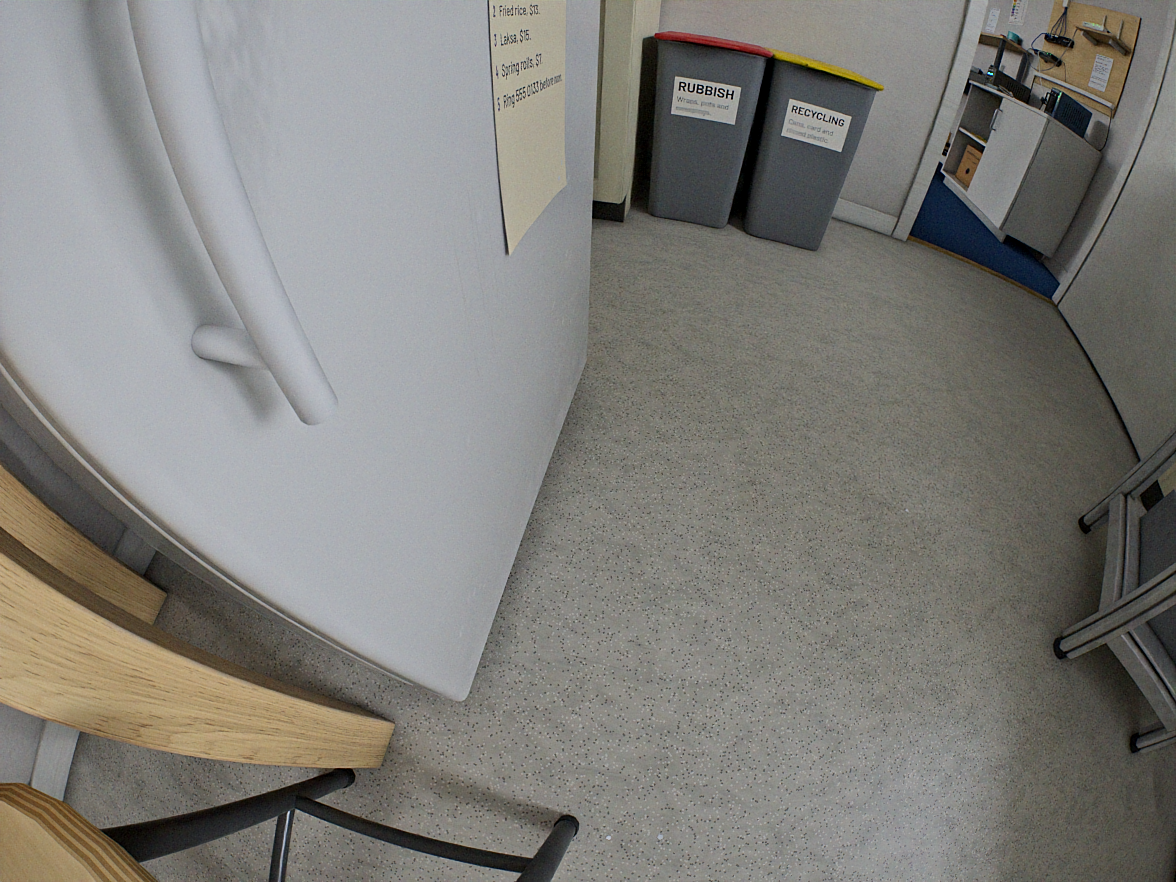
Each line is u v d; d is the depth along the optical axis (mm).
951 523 626
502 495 432
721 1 886
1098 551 573
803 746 441
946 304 1057
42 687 77
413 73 145
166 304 82
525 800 407
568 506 637
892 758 418
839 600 555
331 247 141
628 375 797
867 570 581
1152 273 646
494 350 331
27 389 53
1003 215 1438
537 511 630
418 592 280
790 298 980
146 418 83
